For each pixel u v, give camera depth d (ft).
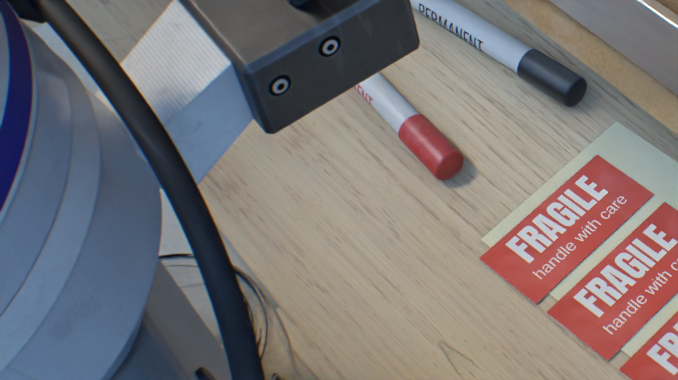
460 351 2.048
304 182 2.277
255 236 2.209
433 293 2.119
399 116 2.294
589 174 2.251
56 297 0.823
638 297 2.089
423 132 2.259
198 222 0.771
